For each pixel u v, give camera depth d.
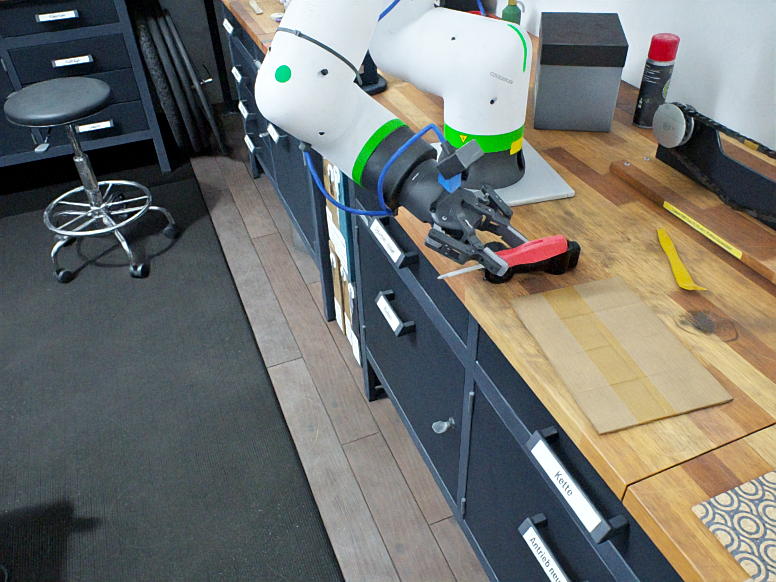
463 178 1.094
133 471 1.674
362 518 1.552
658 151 1.124
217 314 2.157
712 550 0.585
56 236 2.477
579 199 1.068
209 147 3.159
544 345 0.793
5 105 2.030
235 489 1.621
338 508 1.575
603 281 0.889
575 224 1.010
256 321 2.130
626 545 0.733
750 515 0.606
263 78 0.725
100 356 2.016
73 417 1.824
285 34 0.717
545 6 1.700
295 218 2.188
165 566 1.467
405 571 1.444
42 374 1.962
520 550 1.047
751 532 0.592
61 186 2.896
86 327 2.127
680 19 1.305
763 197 0.950
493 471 1.066
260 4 2.065
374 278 1.443
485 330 0.865
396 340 1.409
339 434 1.752
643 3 1.385
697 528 0.602
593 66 1.185
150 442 1.746
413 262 1.132
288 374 1.935
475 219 0.828
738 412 0.708
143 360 1.996
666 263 0.924
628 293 0.867
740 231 0.949
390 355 1.490
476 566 1.448
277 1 2.087
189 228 2.581
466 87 0.991
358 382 1.900
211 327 2.107
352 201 1.437
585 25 1.247
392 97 1.433
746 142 0.912
